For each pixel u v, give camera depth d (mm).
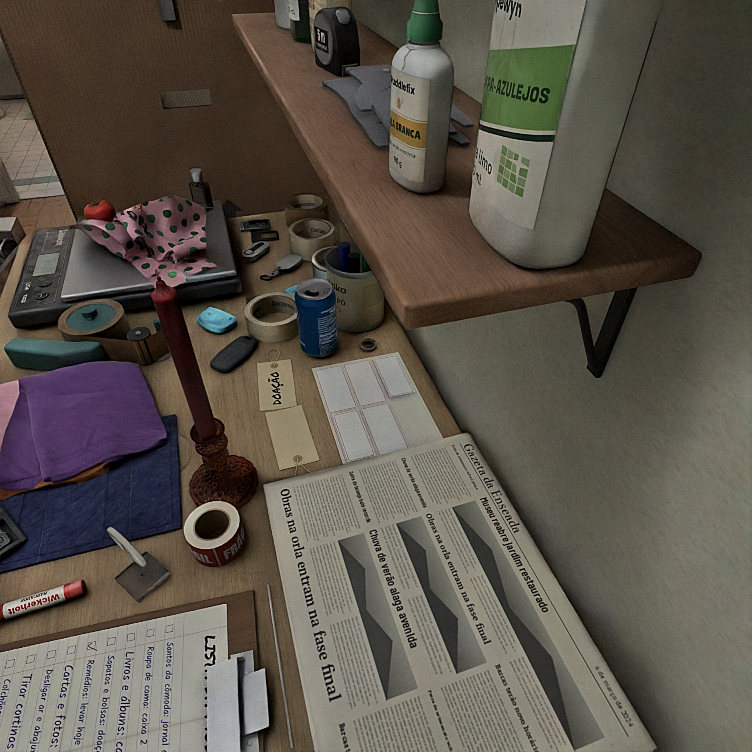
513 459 697
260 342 905
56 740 478
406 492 637
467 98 597
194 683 515
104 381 781
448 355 850
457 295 310
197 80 1102
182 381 547
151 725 488
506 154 304
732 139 320
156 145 1159
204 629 552
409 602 539
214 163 1220
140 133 1135
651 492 452
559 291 331
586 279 331
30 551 615
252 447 737
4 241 2300
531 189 297
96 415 729
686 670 454
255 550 623
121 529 637
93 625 554
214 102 1138
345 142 491
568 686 484
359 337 918
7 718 491
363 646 508
